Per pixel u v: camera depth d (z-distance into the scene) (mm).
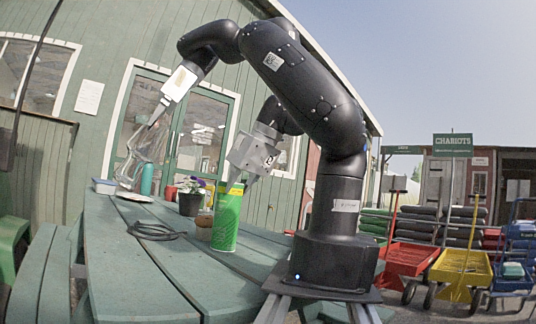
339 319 805
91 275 278
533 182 2995
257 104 3938
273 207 4201
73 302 970
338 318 812
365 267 328
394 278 1891
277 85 337
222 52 537
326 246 341
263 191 4053
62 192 1693
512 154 2941
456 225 2315
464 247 2237
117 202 1005
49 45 1832
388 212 3186
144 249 511
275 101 588
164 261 445
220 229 611
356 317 256
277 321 237
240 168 573
